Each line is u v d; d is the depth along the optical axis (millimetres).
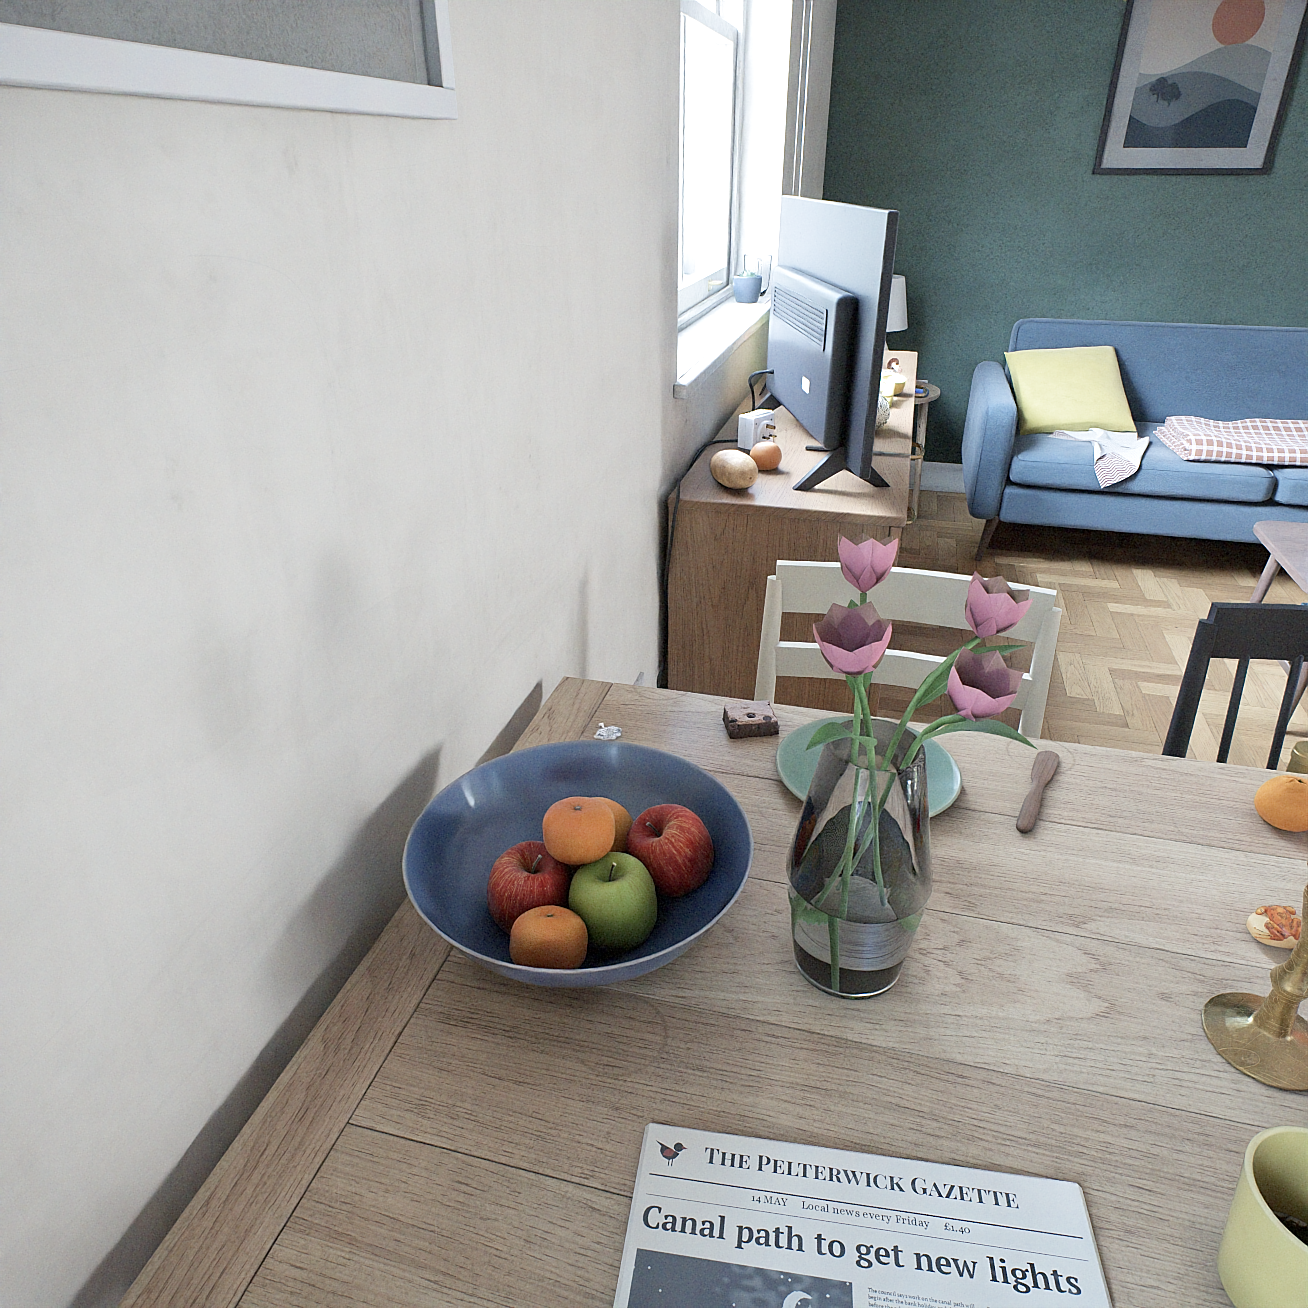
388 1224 585
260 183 590
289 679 682
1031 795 966
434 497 866
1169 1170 616
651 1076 679
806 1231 572
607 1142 633
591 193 1176
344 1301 545
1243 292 3585
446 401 867
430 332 822
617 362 1367
